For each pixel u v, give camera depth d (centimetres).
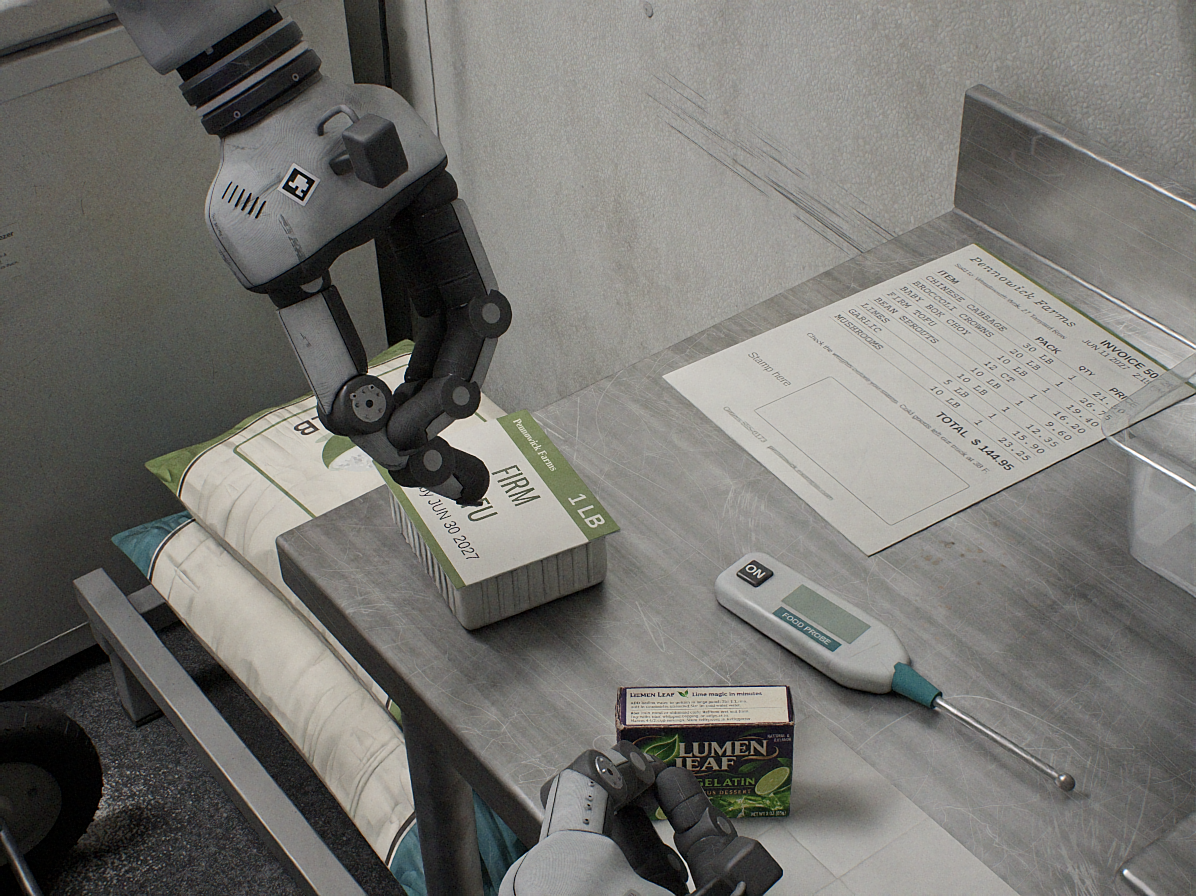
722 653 104.6
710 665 103.9
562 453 118.8
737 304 177.7
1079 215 129.0
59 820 201.0
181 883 203.6
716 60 164.4
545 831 76.2
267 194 80.7
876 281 132.4
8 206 190.1
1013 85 135.8
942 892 91.4
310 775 214.9
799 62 155.0
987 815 95.1
